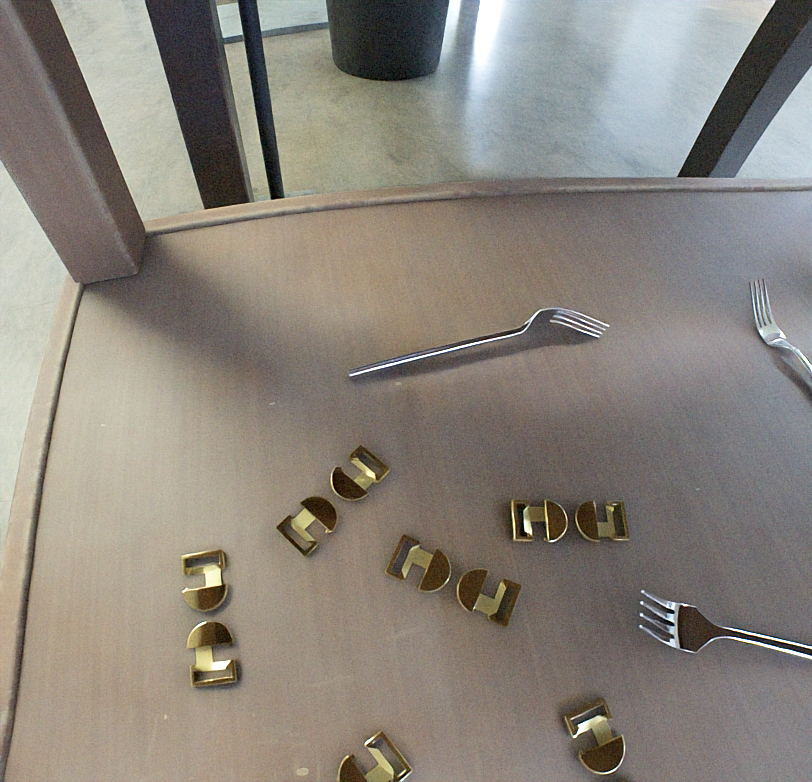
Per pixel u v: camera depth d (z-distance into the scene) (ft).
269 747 0.721
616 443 1.024
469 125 2.891
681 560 0.877
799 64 1.775
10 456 1.667
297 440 1.038
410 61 3.143
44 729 0.720
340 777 0.685
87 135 1.008
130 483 0.983
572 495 0.962
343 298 1.255
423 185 1.495
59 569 0.878
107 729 0.726
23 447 1.008
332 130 2.849
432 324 1.206
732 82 1.977
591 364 1.139
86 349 1.179
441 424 1.056
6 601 0.823
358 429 1.051
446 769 0.701
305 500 0.949
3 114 0.860
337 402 1.088
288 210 1.437
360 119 2.926
